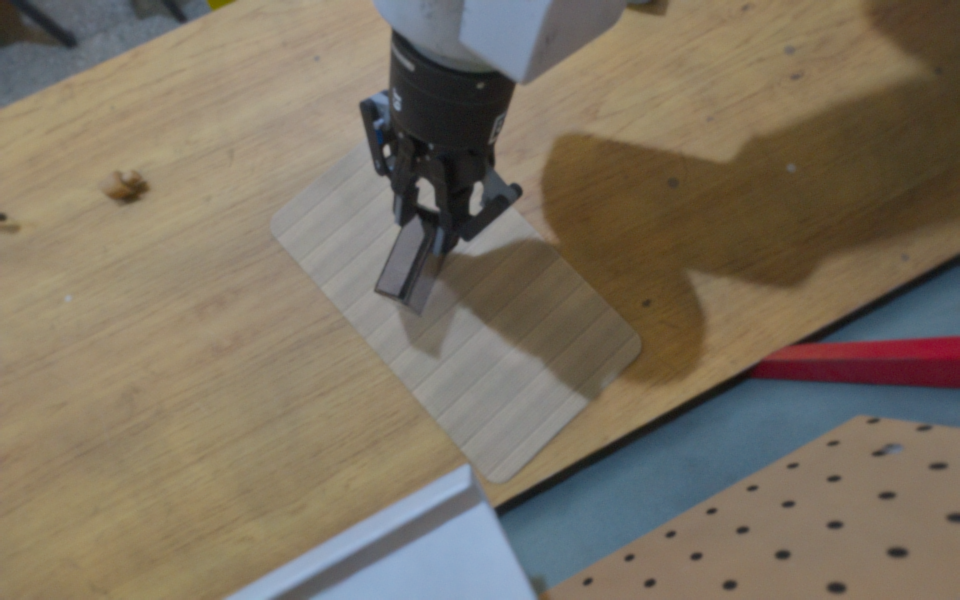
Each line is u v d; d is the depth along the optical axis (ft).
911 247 1.396
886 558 0.491
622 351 1.360
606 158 1.470
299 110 1.528
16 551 1.326
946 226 1.403
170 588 1.298
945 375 0.848
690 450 1.163
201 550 1.312
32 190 1.506
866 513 0.565
